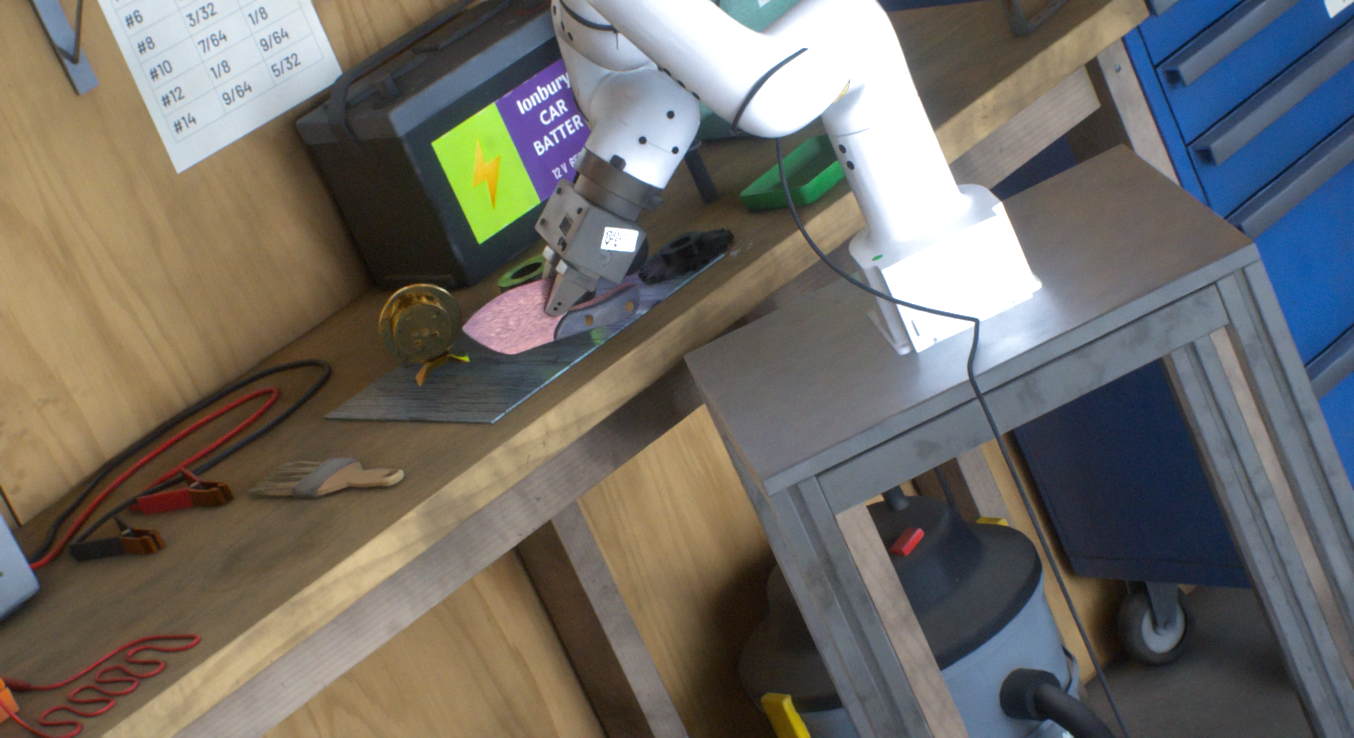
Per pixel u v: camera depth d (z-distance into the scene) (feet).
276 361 11.803
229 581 10.024
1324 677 10.895
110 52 11.536
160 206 11.650
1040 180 12.912
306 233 11.983
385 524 9.905
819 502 9.283
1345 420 12.880
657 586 12.878
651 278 10.835
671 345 10.446
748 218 11.041
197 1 11.723
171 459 11.306
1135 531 13.593
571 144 11.840
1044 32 11.504
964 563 12.323
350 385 11.215
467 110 11.593
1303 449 9.479
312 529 10.126
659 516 12.880
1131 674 14.113
